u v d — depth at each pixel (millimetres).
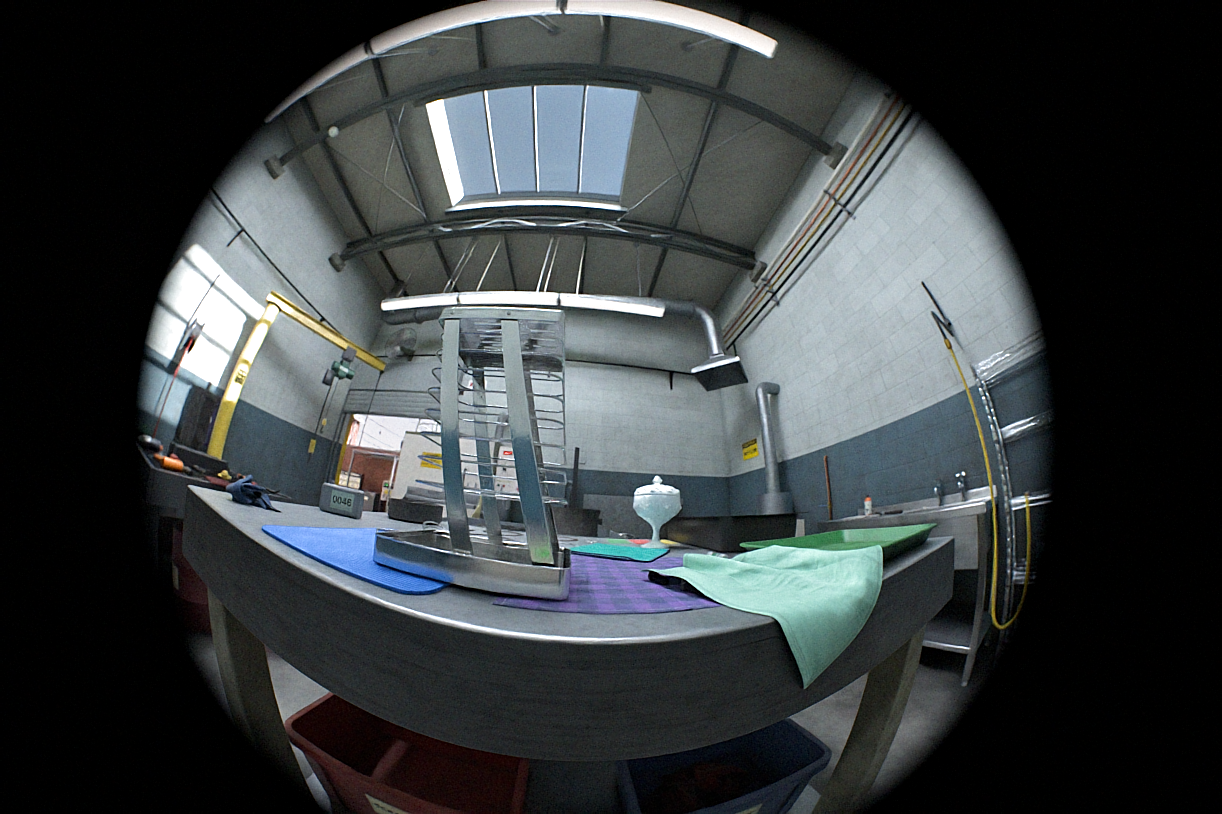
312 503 2773
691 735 113
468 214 2786
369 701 96
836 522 1309
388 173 1810
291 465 2373
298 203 1314
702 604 195
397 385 3681
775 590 203
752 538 509
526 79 1090
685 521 712
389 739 306
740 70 752
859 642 134
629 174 2300
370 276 3454
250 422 1615
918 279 841
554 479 3608
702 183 2261
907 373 1118
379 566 186
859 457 1609
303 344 2376
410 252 3247
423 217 2587
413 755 289
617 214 2900
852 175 1026
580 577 295
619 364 4111
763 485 2975
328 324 2796
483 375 381
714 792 228
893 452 1263
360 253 2571
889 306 1184
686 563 331
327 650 102
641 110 1468
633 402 4052
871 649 131
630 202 2699
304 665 90
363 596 125
